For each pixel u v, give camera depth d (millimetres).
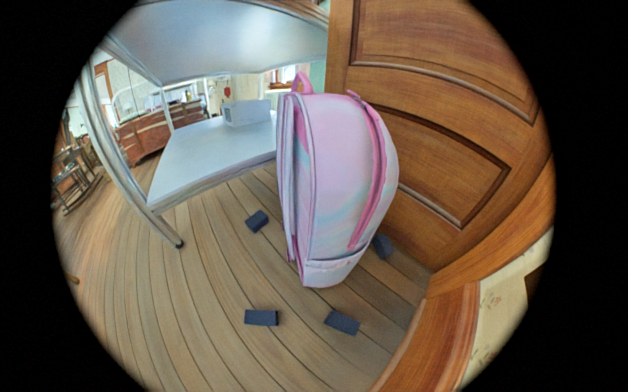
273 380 139
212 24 226
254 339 219
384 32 179
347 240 191
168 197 292
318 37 450
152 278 264
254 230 466
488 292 85
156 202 267
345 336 232
